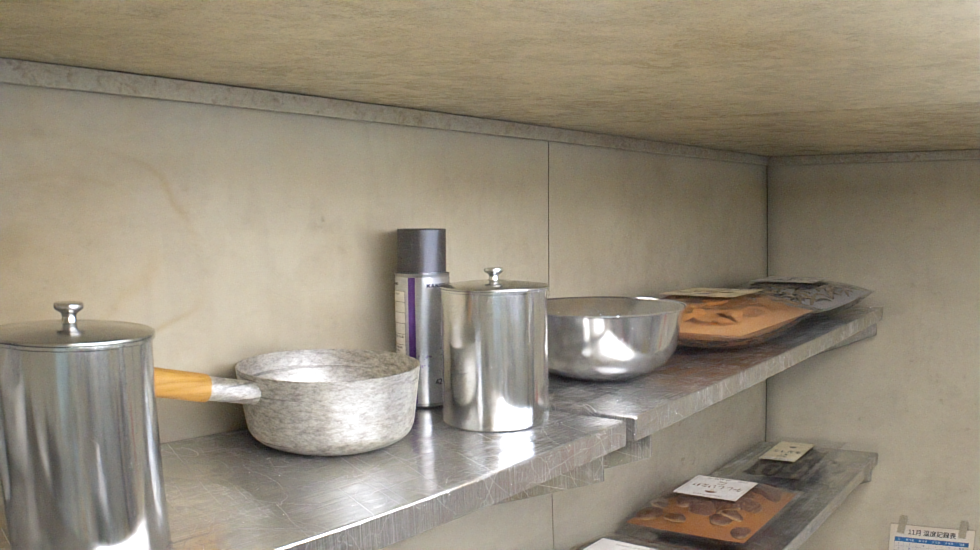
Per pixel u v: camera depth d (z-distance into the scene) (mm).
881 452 1920
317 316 918
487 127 1177
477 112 1104
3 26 494
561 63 735
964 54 676
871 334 1872
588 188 1408
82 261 673
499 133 1200
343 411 718
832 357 1996
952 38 611
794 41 636
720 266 1851
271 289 864
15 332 437
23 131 625
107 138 700
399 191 1038
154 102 746
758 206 2048
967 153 1846
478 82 840
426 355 953
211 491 609
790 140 1590
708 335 1271
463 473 710
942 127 1321
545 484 909
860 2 509
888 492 1904
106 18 499
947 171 1875
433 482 681
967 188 1851
